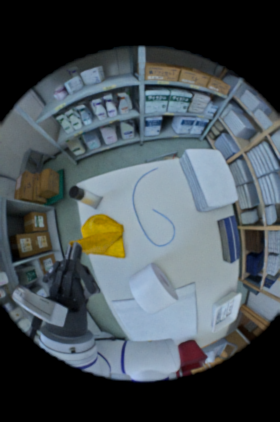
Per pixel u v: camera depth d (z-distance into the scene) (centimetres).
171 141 123.6
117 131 111.9
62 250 108.1
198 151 29.1
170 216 33.8
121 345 11.0
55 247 99.8
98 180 34.8
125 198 34.3
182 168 34.9
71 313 8.2
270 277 48.5
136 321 29.1
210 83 31.9
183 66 27.9
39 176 82.6
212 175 28.2
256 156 56.4
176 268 32.2
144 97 55.5
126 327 28.5
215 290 31.0
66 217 113.2
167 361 6.4
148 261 32.4
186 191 34.6
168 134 111.7
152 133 104.8
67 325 6.5
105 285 31.4
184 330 28.1
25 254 57.2
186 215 33.9
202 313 29.8
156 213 33.9
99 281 31.5
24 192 67.1
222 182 27.9
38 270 62.4
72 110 49.6
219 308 27.6
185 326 28.5
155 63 27.9
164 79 36.4
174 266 32.3
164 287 19.8
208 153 29.1
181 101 58.9
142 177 35.0
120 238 31.7
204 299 30.6
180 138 124.5
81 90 36.6
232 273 31.6
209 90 39.3
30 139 64.1
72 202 115.0
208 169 28.4
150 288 19.9
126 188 34.6
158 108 68.0
